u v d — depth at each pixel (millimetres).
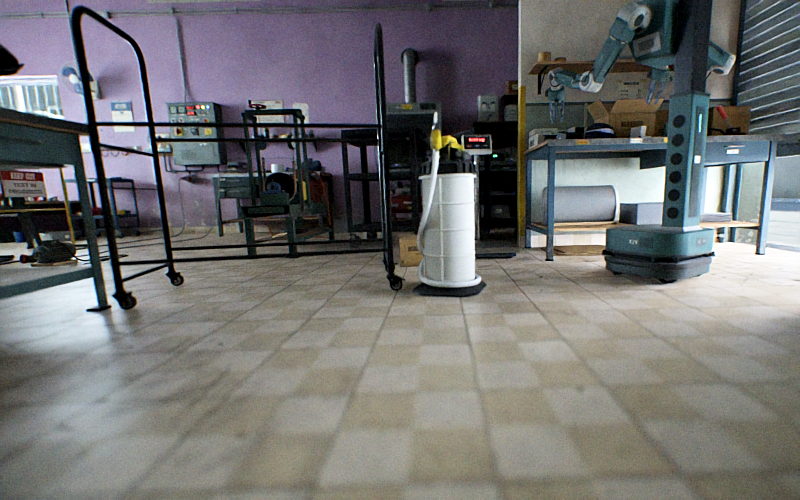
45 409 911
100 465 711
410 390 956
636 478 645
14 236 4977
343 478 662
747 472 652
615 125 2795
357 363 1118
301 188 3260
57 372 1111
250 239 3114
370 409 875
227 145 5525
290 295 1924
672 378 982
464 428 795
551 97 2425
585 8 3087
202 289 2105
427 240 1881
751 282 1944
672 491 615
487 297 1792
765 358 1082
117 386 1016
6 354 1255
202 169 5469
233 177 5000
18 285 1408
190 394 964
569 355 1135
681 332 1293
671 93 3202
